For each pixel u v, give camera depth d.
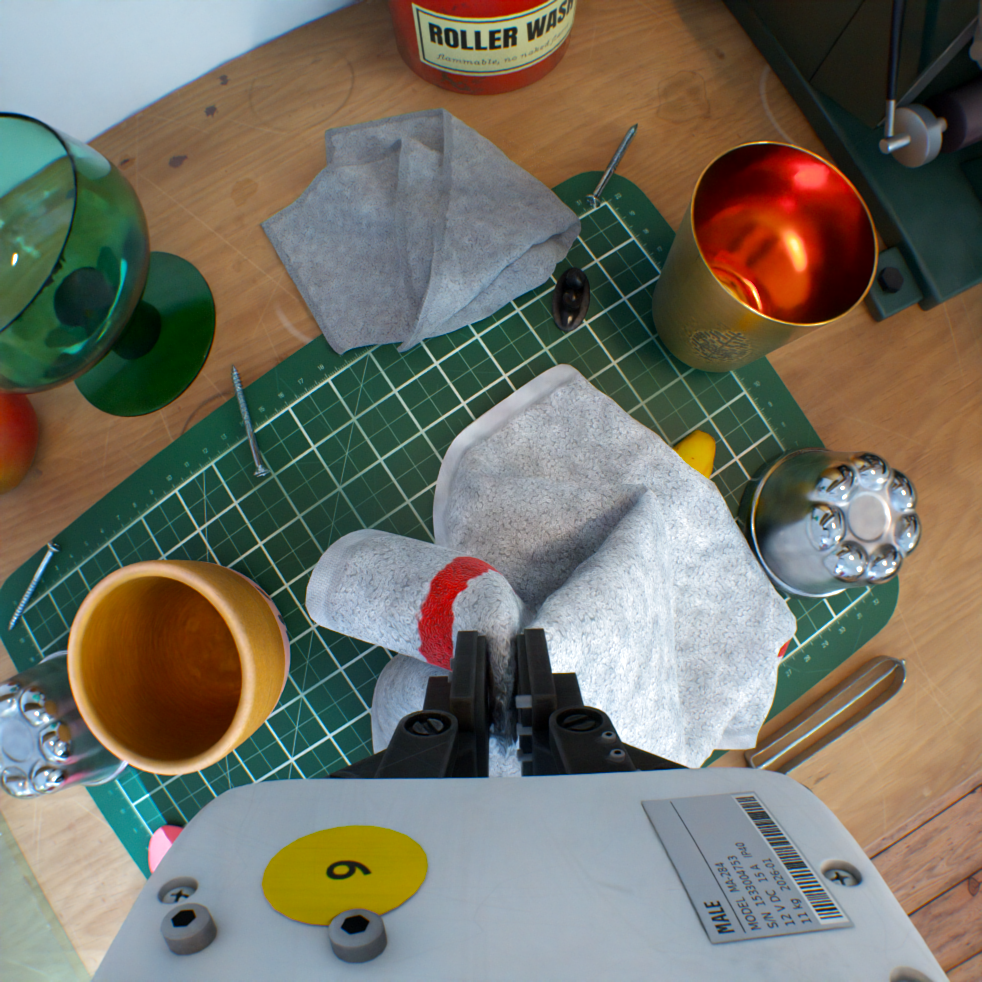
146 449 0.354
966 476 0.350
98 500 0.353
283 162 0.363
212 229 0.361
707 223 0.303
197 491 0.350
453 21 0.299
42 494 0.354
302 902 0.071
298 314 0.358
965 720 0.342
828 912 0.066
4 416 0.303
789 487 0.306
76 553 0.348
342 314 0.347
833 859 0.075
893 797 0.340
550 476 0.336
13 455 0.310
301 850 0.081
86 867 0.341
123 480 0.354
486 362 0.352
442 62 0.336
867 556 0.276
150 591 0.304
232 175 0.363
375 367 0.352
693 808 0.089
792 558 0.309
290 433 0.351
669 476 0.312
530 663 0.153
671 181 0.361
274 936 0.065
